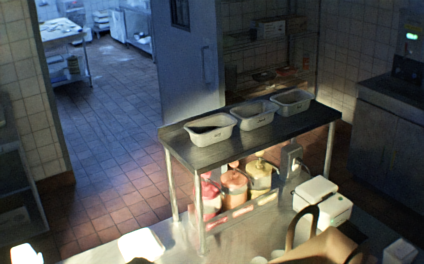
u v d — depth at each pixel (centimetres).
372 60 319.0
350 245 97.8
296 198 150.0
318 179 151.6
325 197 142.4
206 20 234.4
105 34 856.8
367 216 146.6
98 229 273.6
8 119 244.3
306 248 100.3
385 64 307.8
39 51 267.2
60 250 254.1
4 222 248.2
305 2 368.3
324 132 385.1
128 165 350.8
